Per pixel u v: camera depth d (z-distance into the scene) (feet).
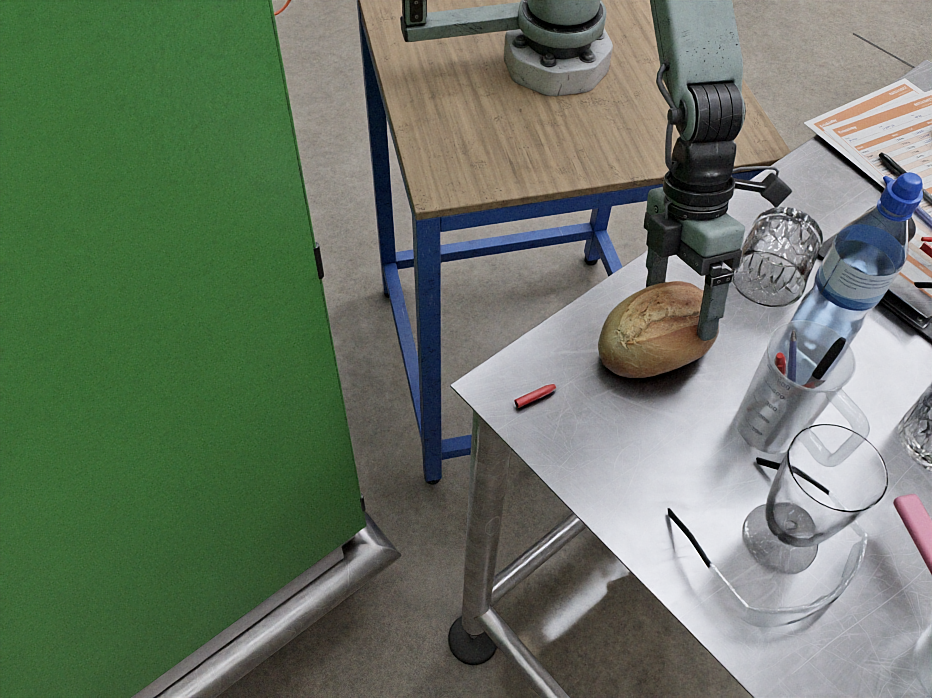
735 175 4.208
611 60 4.621
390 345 6.950
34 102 1.928
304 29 9.474
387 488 6.198
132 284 2.484
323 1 9.799
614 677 5.443
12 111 1.908
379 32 4.737
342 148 8.332
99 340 2.543
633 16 4.867
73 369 2.549
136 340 2.646
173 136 2.241
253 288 2.852
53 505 2.899
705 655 5.532
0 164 1.972
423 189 4.013
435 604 5.703
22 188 2.049
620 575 5.841
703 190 2.713
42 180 2.071
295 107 8.684
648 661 5.505
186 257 2.557
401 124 4.283
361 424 6.510
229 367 3.047
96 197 2.206
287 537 4.260
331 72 9.029
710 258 2.746
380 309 7.167
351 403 6.619
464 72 4.538
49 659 3.528
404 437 6.449
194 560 3.790
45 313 2.342
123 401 2.791
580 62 4.362
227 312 2.845
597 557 5.915
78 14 1.864
